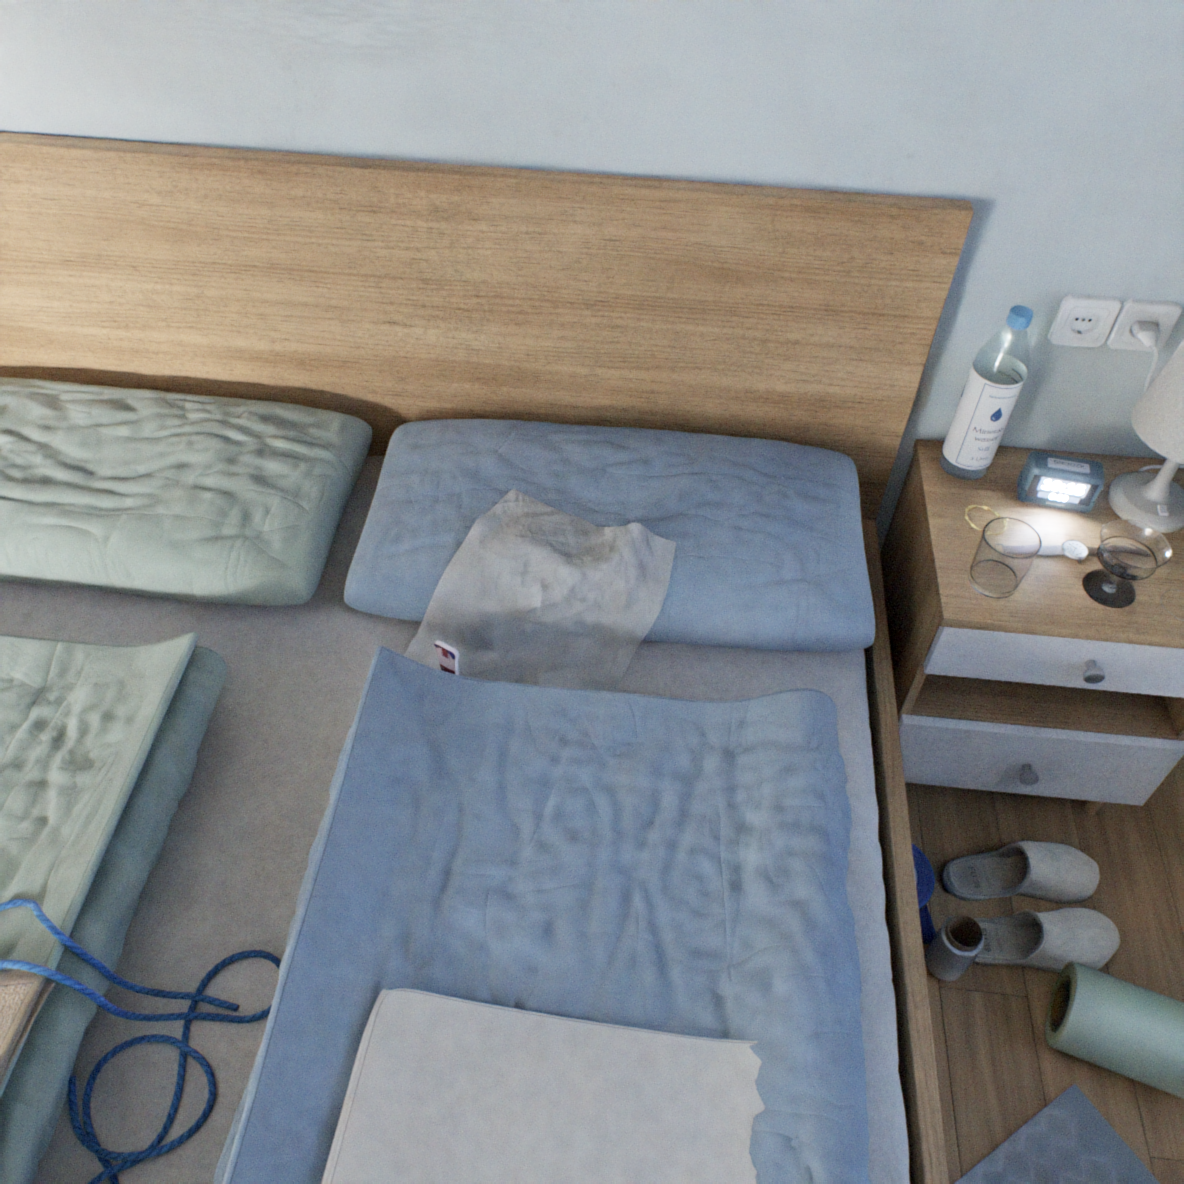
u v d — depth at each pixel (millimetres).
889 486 1872
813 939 1126
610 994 1123
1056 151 1410
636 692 1503
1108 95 1351
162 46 1428
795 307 1574
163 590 1543
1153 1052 1564
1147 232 1480
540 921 1177
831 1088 1029
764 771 1275
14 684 1378
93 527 1524
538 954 1153
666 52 1367
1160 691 1592
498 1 1342
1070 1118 1610
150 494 1568
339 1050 1067
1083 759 1740
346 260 1593
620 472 1605
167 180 1525
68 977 1054
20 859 1211
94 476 1599
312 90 1452
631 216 1493
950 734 1726
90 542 1516
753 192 1460
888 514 1922
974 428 1629
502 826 1251
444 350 1697
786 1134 1012
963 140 1412
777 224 1479
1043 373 1667
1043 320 1598
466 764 1301
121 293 1679
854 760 1441
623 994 1126
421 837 1232
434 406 1785
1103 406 1702
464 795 1272
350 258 1589
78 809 1233
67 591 1604
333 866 1171
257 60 1429
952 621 1521
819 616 1470
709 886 1206
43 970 1046
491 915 1176
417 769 1286
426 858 1220
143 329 1727
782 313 1583
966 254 1532
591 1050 1074
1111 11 1280
